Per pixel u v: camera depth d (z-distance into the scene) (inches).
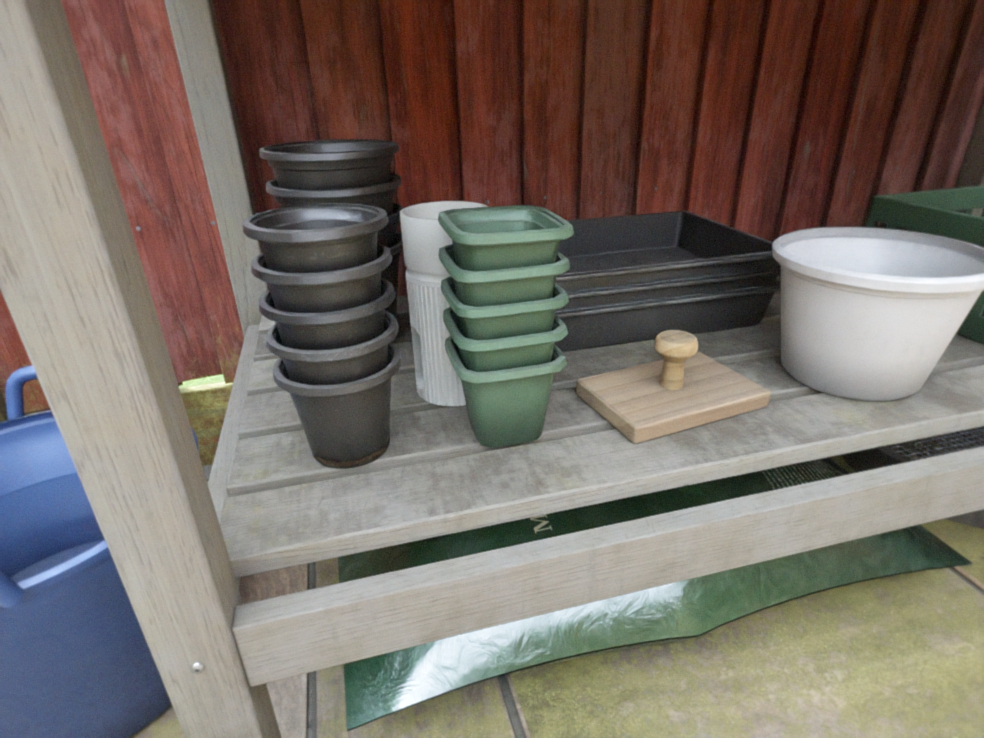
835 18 37.69
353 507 17.58
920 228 28.40
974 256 22.11
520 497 17.80
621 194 39.26
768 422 21.18
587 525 25.70
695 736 23.23
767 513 18.25
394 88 32.68
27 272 10.15
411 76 32.79
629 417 20.35
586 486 18.19
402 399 23.32
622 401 21.34
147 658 22.77
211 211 33.07
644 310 26.58
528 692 24.96
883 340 20.61
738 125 39.37
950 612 28.12
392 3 31.02
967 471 20.01
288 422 21.99
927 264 23.57
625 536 17.28
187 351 36.08
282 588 30.42
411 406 22.90
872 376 21.50
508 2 32.75
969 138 44.69
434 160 35.14
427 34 32.28
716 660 26.14
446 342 20.36
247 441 20.91
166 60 29.62
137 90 30.10
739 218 41.88
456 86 33.90
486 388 18.69
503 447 20.74
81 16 28.17
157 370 12.05
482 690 25.15
